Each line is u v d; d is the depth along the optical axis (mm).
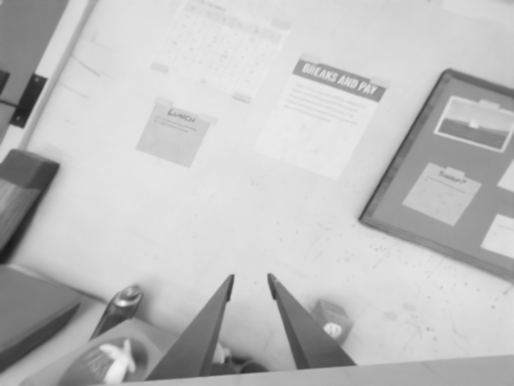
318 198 397
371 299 392
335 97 392
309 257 399
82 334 341
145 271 423
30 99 418
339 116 392
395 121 386
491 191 364
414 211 373
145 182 421
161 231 420
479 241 366
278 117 400
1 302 287
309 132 396
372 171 389
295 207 400
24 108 408
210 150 411
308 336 57
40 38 436
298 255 401
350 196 393
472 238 367
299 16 396
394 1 384
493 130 362
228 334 412
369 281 392
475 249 367
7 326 262
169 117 415
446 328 383
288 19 398
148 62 418
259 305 407
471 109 364
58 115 433
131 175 423
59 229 435
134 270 424
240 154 407
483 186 365
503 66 372
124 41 421
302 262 400
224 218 410
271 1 399
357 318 394
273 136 401
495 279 376
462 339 381
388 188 376
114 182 426
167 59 414
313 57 394
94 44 426
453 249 369
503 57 372
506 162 362
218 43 407
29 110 416
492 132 362
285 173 401
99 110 426
